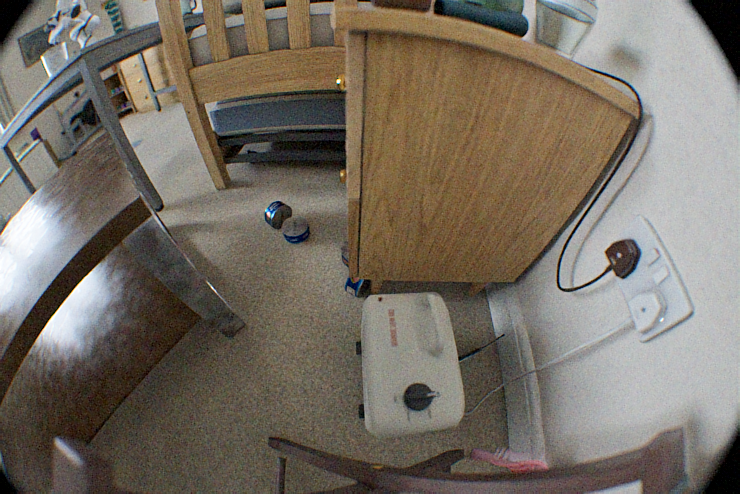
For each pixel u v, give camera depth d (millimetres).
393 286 674
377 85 214
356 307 635
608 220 263
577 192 294
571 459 239
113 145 351
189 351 535
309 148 1090
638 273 189
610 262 224
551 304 401
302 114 763
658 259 157
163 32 384
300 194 890
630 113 160
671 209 145
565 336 348
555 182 287
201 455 386
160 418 418
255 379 514
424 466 304
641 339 170
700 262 103
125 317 411
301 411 478
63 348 327
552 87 182
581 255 327
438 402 298
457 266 474
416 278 514
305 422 464
